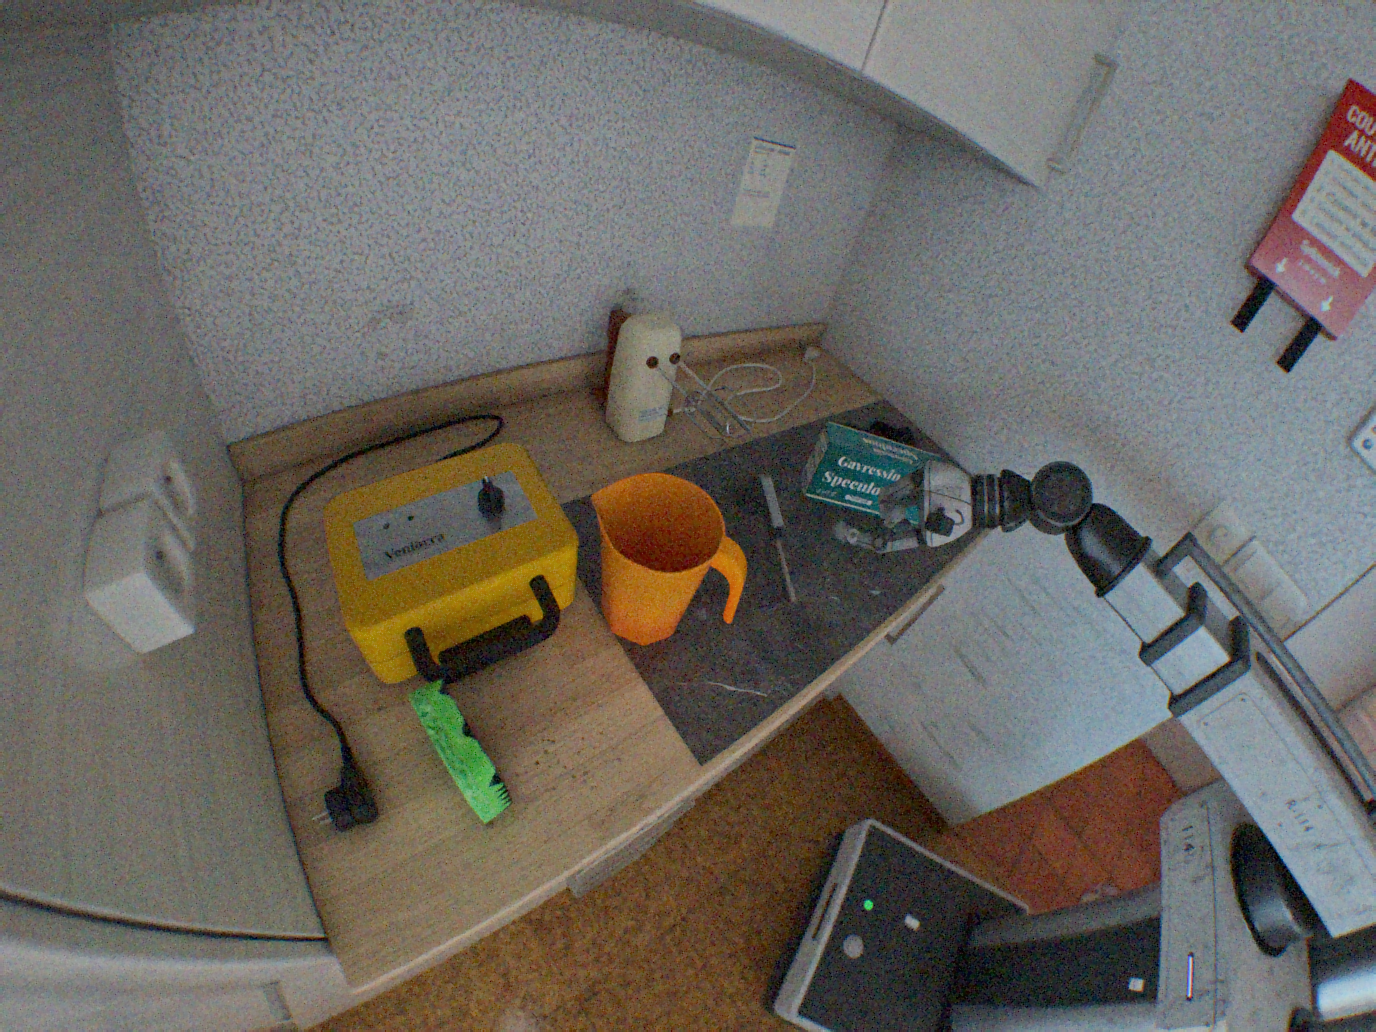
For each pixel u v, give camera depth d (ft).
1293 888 0.825
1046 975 2.030
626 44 1.525
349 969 0.830
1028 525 2.911
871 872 3.199
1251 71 1.085
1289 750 0.858
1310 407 1.408
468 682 1.456
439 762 1.268
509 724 1.409
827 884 3.336
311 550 1.568
